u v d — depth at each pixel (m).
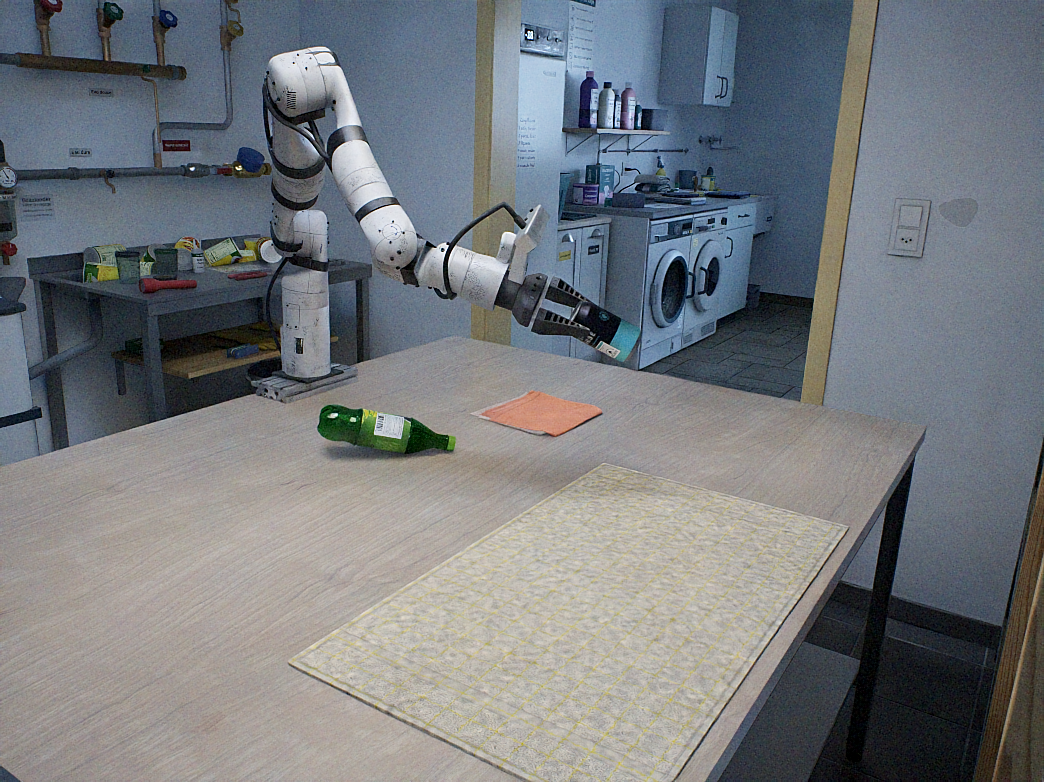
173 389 3.027
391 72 3.023
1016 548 2.272
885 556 1.773
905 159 2.211
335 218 3.317
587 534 1.196
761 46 6.730
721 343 5.677
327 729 0.801
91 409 2.779
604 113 4.959
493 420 1.646
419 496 1.307
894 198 2.245
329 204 3.318
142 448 1.455
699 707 0.844
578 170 5.140
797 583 1.086
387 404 1.727
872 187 2.267
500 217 2.987
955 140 2.141
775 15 6.625
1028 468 2.215
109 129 2.661
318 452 1.465
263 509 1.245
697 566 1.119
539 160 3.476
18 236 2.490
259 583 1.047
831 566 1.140
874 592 1.801
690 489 1.360
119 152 2.702
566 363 2.076
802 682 1.800
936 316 2.253
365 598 1.023
